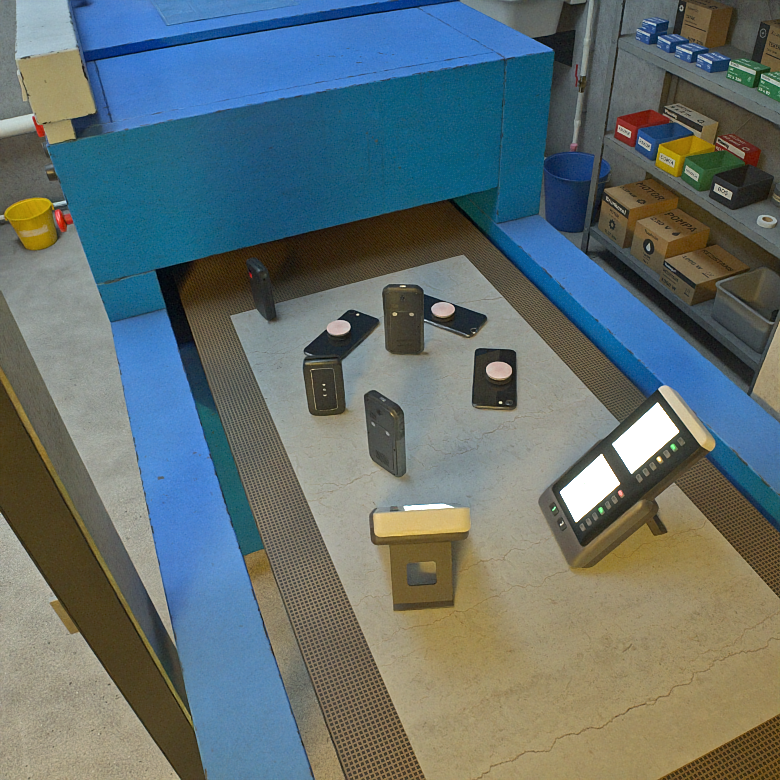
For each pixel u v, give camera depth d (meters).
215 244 1.235
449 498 0.953
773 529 0.897
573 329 1.212
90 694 1.653
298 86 1.161
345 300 1.293
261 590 1.850
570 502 0.881
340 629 0.821
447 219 1.498
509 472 0.982
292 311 1.274
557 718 0.733
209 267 1.396
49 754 1.551
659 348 1.144
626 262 2.694
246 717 0.733
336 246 1.435
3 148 3.179
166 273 1.516
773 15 2.121
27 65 0.938
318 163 1.216
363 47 1.296
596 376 1.123
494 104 1.274
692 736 0.713
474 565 0.875
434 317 1.229
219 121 1.107
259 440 1.047
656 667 0.769
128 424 2.320
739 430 1.005
